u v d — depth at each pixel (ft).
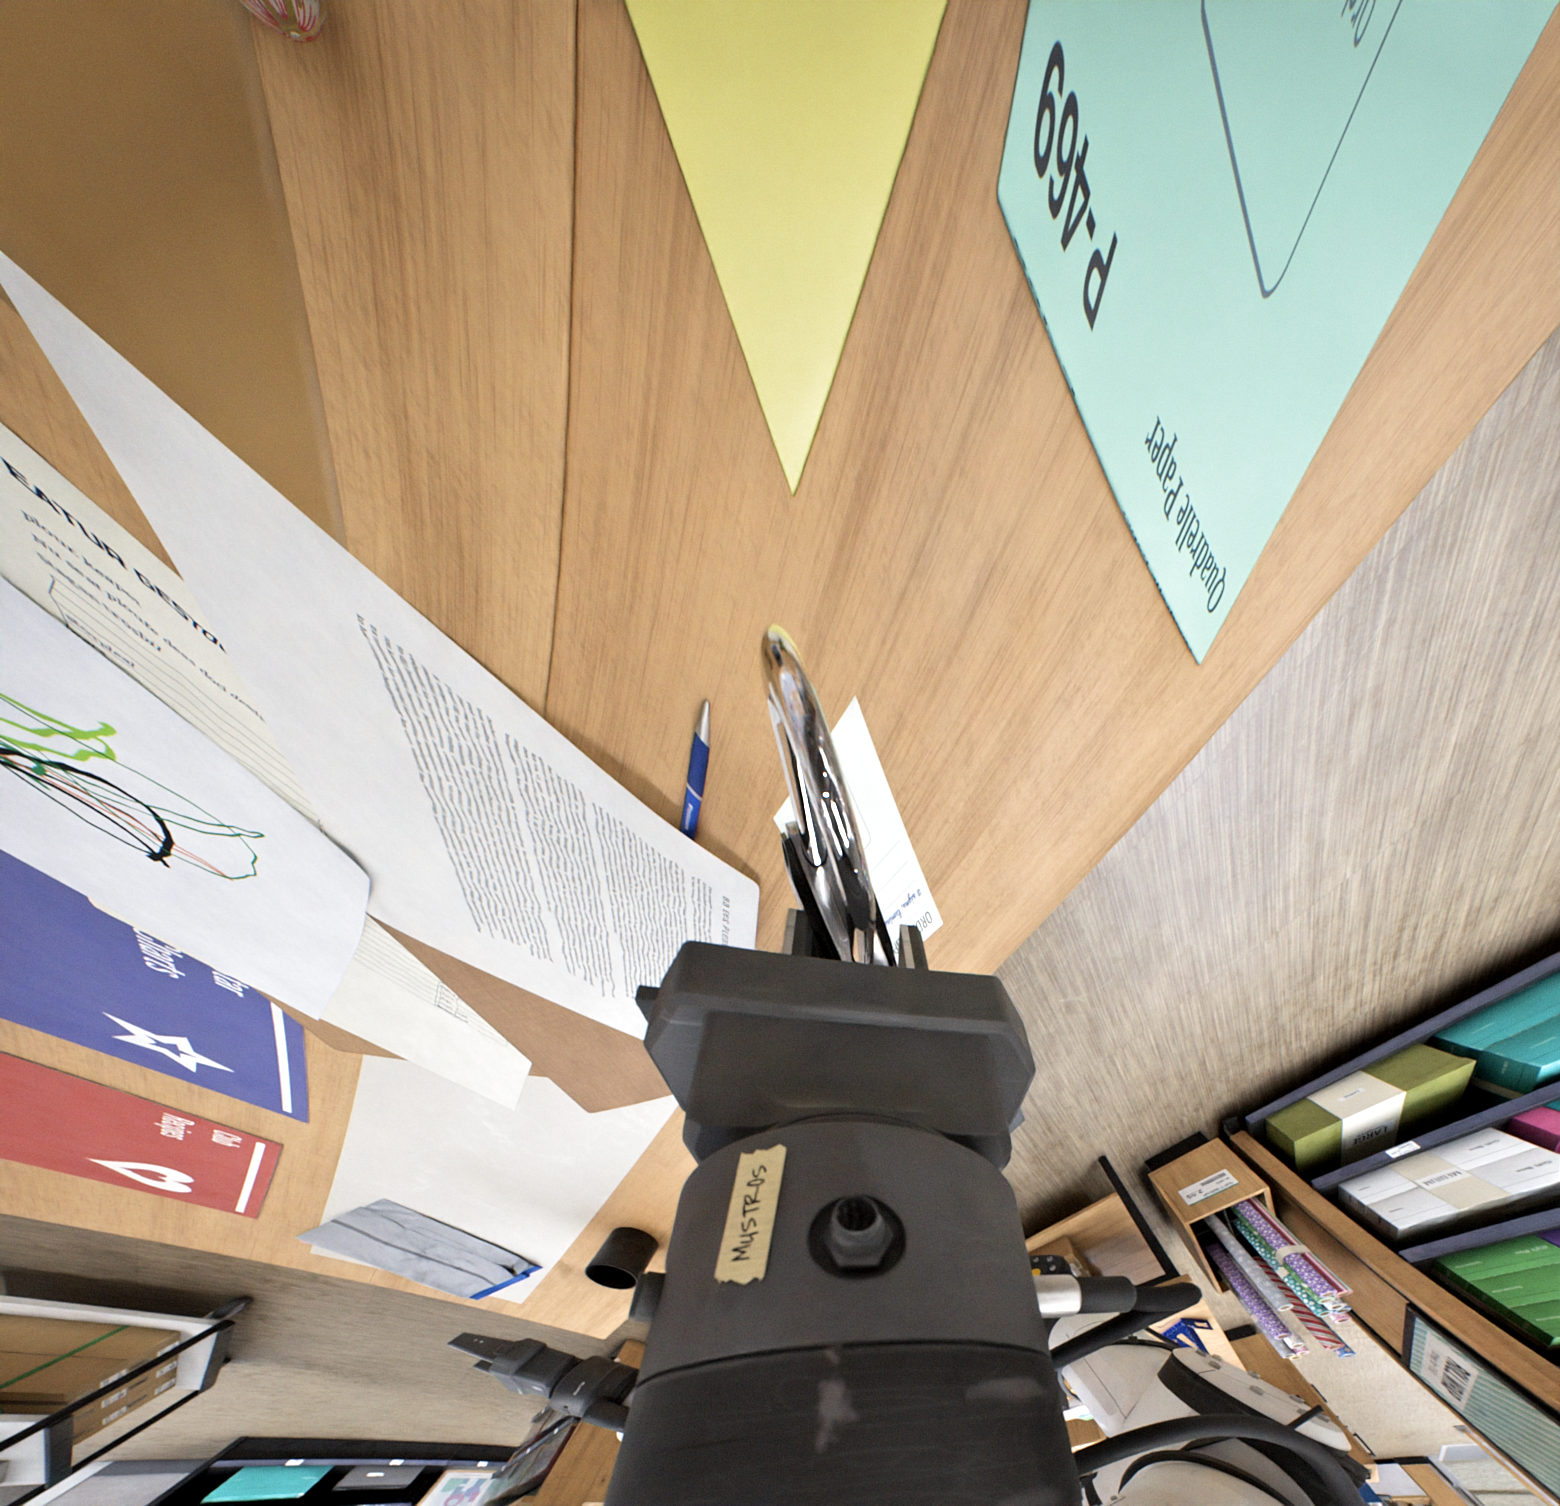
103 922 1.509
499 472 1.010
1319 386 1.002
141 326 0.994
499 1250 2.540
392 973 1.524
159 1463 11.398
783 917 1.406
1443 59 0.909
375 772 1.236
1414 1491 19.112
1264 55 0.885
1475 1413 4.038
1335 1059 4.951
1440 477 2.798
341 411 1.001
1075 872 1.369
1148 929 3.857
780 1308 0.182
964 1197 0.236
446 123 0.891
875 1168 0.218
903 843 1.294
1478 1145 3.847
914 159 0.888
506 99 0.881
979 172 0.894
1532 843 3.843
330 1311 7.617
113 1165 2.108
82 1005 1.669
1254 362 0.980
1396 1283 3.673
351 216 0.927
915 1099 0.330
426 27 0.870
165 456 1.050
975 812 1.263
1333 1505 0.607
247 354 0.990
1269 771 3.312
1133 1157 5.816
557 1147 2.034
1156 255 0.928
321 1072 1.794
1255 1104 5.302
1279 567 1.099
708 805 1.242
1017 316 0.939
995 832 1.293
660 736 1.171
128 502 1.084
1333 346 0.987
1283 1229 4.439
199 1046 1.738
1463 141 0.936
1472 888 3.979
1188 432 0.999
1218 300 0.951
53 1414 6.154
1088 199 0.904
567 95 0.877
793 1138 0.225
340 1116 1.926
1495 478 2.837
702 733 1.147
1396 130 0.922
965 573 1.050
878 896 1.374
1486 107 0.929
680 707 1.143
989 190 0.900
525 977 1.497
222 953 1.519
